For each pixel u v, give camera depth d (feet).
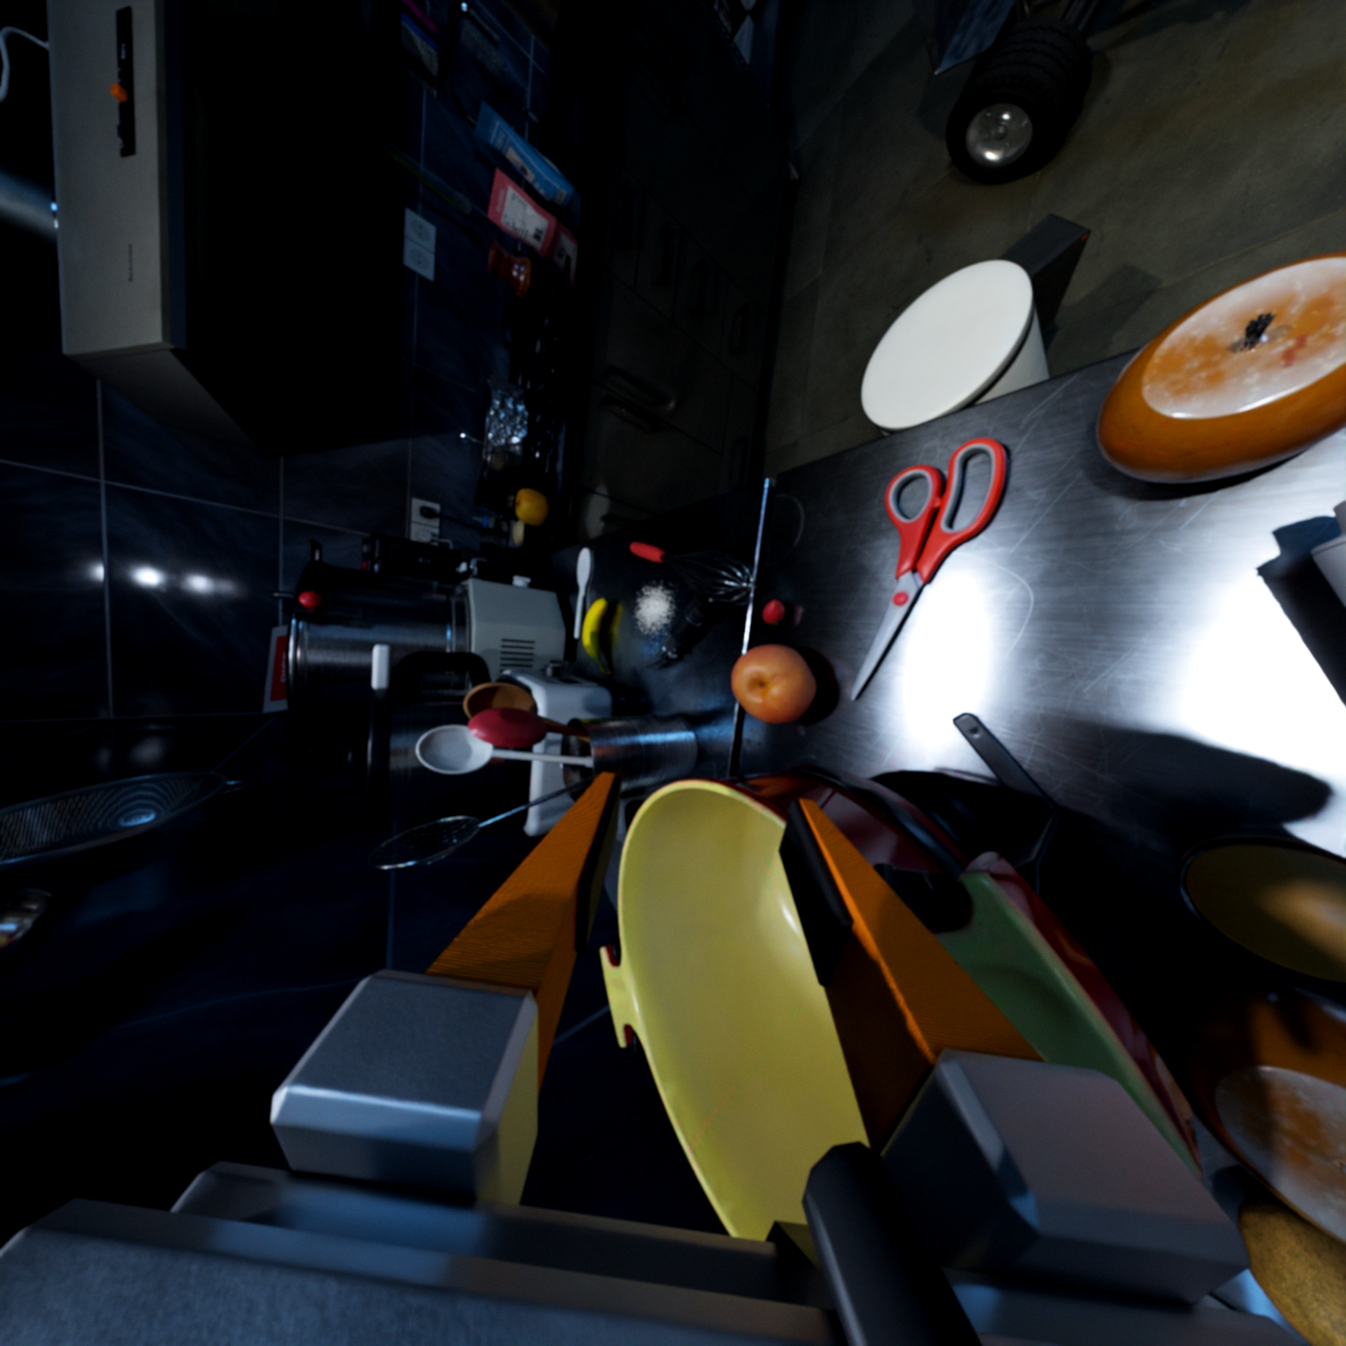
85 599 2.896
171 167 1.886
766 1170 0.528
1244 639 0.569
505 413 3.242
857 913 0.199
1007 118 2.602
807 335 4.403
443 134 3.803
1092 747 0.690
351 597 2.137
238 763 2.523
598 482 3.416
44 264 2.601
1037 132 2.543
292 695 1.934
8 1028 0.957
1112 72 2.516
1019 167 2.784
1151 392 0.517
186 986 1.102
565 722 1.796
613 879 1.783
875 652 0.986
